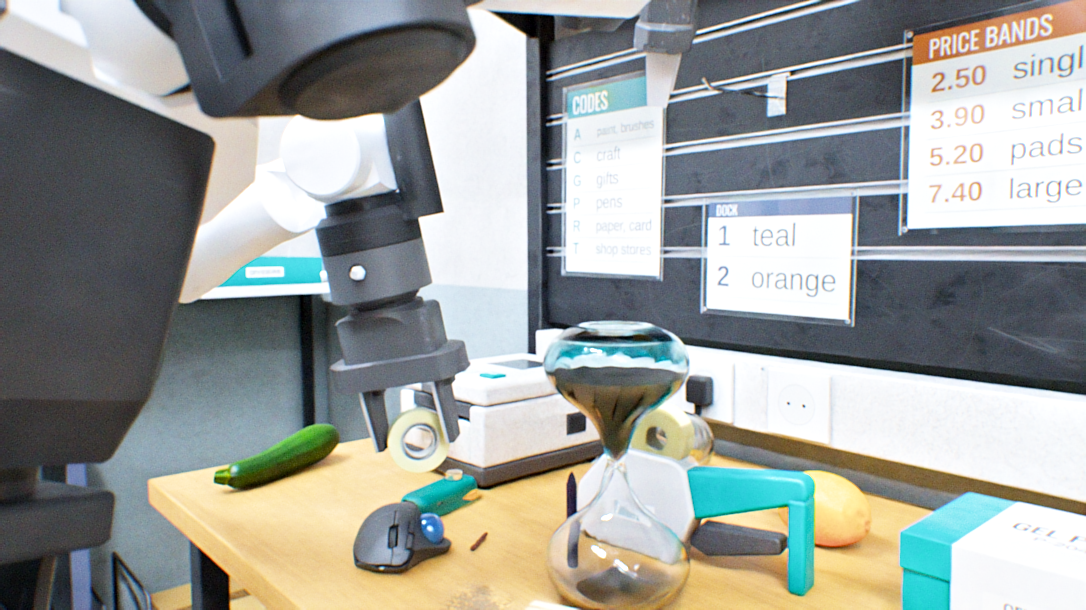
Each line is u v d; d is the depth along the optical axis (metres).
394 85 0.352
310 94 0.328
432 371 0.671
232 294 1.656
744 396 1.067
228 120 0.421
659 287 1.208
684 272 1.169
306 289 1.756
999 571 0.607
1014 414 0.818
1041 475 0.803
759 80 1.072
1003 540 0.640
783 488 0.713
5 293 0.346
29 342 0.360
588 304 1.332
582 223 1.331
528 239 1.422
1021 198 0.826
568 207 1.356
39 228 0.353
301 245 2.186
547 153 1.393
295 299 2.183
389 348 0.677
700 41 1.126
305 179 0.622
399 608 0.691
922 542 0.648
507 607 0.691
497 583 0.738
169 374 1.992
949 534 0.653
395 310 0.667
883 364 0.995
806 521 0.706
